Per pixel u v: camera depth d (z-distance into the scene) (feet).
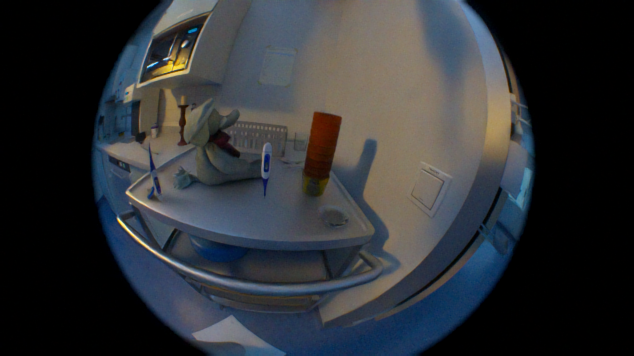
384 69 1.081
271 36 2.249
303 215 0.881
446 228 0.450
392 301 0.548
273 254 1.235
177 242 0.835
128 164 0.772
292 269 1.105
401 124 0.922
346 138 1.873
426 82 0.637
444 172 0.545
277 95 2.827
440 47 0.413
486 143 0.270
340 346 0.785
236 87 2.556
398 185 0.908
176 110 2.273
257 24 2.021
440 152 0.582
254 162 1.212
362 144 1.471
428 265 0.459
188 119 0.707
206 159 0.821
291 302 1.374
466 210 0.354
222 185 0.973
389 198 0.979
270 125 2.498
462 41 0.208
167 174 0.810
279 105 2.916
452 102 0.467
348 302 1.034
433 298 1.389
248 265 1.014
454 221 0.410
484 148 0.284
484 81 0.194
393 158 0.996
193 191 0.777
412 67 0.734
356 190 1.484
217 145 0.902
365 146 1.411
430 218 0.581
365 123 1.437
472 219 0.301
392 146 1.017
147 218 1.163
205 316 0.767
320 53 2.624
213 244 0.935
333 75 2.652
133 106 1.053
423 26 0.457
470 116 0.359
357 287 1.016
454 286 1.328
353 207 1.023
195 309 0.781
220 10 0.928
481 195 0.281
